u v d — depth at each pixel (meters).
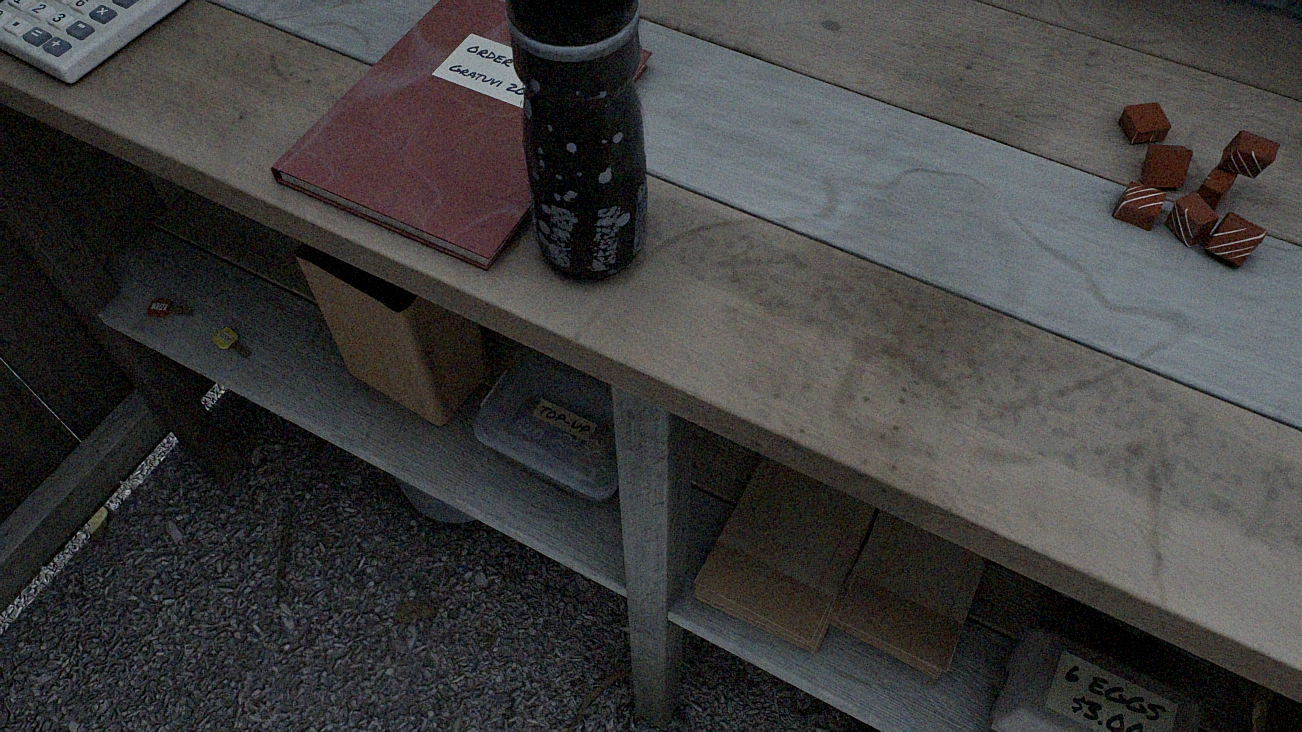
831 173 0.711
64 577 1.543
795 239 0.677
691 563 1.067
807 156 0.720
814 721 1.420
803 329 0.635
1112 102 0.751
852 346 0.628
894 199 0.697
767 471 1.108
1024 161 0.717
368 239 0.678
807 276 0.659
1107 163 0.716
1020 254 0.669
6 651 1.479
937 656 0.992
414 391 1.119
